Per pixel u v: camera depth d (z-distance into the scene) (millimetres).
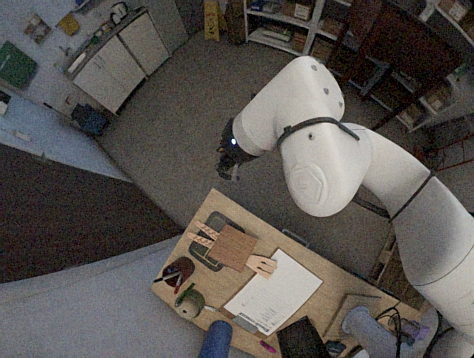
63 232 352
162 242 843
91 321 196
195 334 372
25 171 331
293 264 416
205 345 282
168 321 369
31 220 248
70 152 863
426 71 376
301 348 251
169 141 1525
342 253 1129
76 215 480
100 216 625
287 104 114
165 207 1393
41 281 156
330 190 100
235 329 390
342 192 96
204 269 446
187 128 1529
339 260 1119
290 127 110
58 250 281
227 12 1267
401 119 1182
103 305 265
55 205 403
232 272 435
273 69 1580
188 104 1594
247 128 174
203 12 1691
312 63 96
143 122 1630
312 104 99
